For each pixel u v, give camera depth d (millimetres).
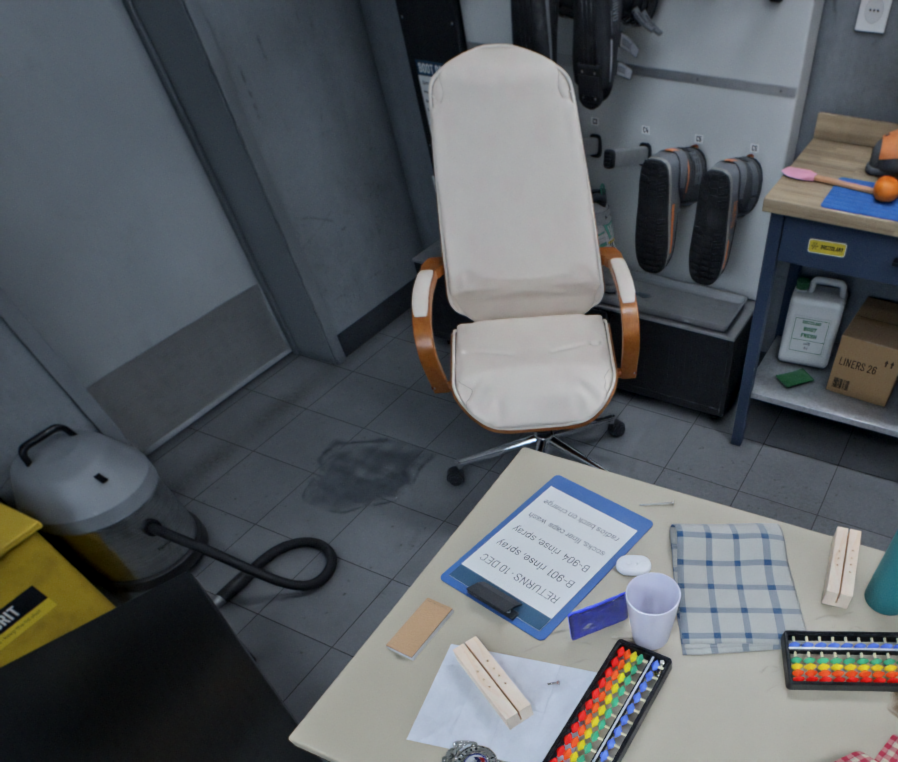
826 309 2054
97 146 1833
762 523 1050
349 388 2530
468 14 1927
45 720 1281
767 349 2498
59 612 1619
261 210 2152
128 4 1764
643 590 888
